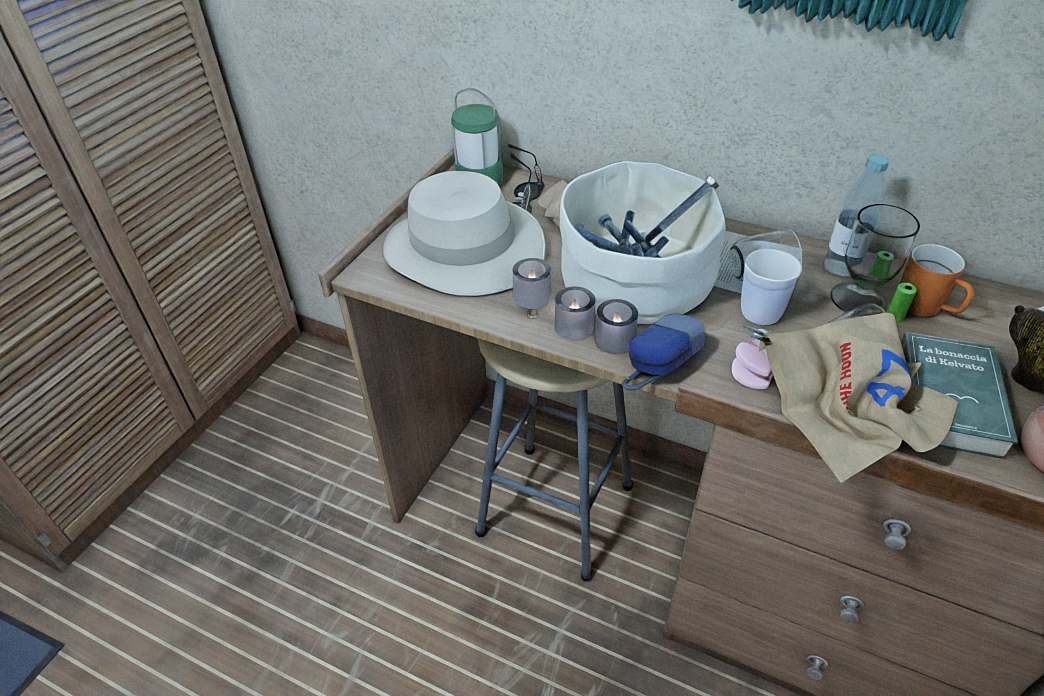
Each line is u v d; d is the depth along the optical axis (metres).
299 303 2.263
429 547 1.788
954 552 1.063
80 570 1.758
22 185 1.390
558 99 1.431
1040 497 0.938
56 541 1.694
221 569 1.755
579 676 1.564
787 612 1.335
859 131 1.226
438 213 1.239
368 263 1.345
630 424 1.953
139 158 1.606
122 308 1.672
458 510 1.862
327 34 1.570
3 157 1.350
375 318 1.451
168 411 1.894
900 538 1.052
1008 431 1.001
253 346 2.120
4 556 1.788
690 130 1.354
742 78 1.254
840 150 1.260
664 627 1.597
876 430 1.003
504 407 2.105
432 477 1.935
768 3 1.126
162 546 1.801
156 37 1.553
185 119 1.685
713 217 1.248
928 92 1.145
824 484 1.088
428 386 1.760
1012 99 1.102
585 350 1.176
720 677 1.558
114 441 1.765
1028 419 1.015
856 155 1.254
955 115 1.149
